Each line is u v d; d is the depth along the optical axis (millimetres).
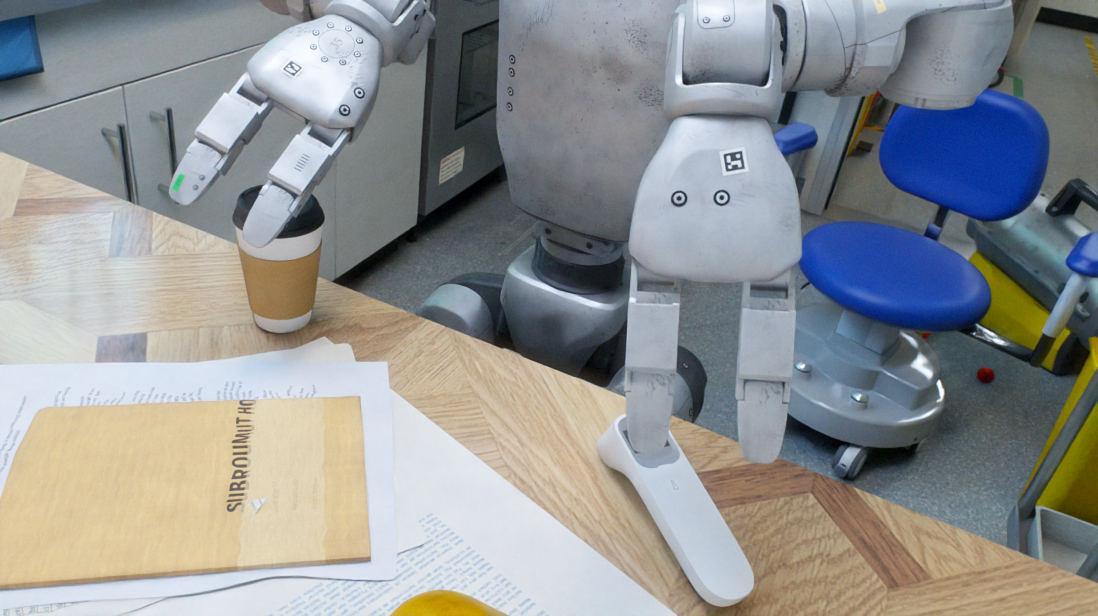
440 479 569
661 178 440
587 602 500
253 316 698
